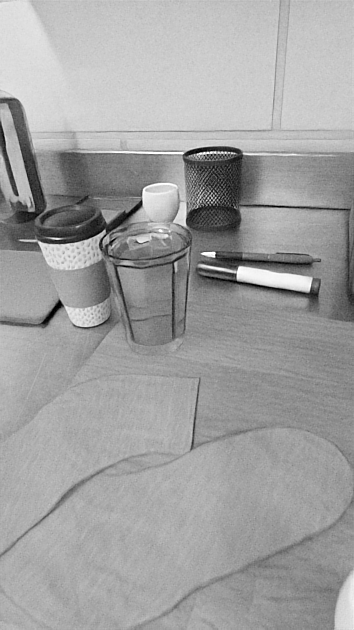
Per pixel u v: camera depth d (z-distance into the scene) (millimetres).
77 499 255
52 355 381
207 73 600
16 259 545
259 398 316
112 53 629
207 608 204
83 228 349
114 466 275
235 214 583
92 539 234
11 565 225
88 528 239
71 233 346
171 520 239
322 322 389
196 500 247
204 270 471
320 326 384
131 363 360
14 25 655
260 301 430
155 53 609
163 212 555
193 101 627
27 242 602
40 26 642
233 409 308
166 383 333
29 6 632
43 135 745
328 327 382
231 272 458
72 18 621
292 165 607
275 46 555
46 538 236
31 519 244
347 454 270
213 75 599
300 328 384
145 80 634
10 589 215
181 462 271
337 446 274
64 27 631
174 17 576
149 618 201
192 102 629
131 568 219
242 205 663
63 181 753
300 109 586
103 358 368
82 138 723
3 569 224
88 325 410
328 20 522
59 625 201
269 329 386
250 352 361
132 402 318
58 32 638
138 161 684
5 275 508
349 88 553
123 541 231
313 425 291
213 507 241
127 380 339
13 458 283
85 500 254
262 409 306
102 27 614
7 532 238
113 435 293
